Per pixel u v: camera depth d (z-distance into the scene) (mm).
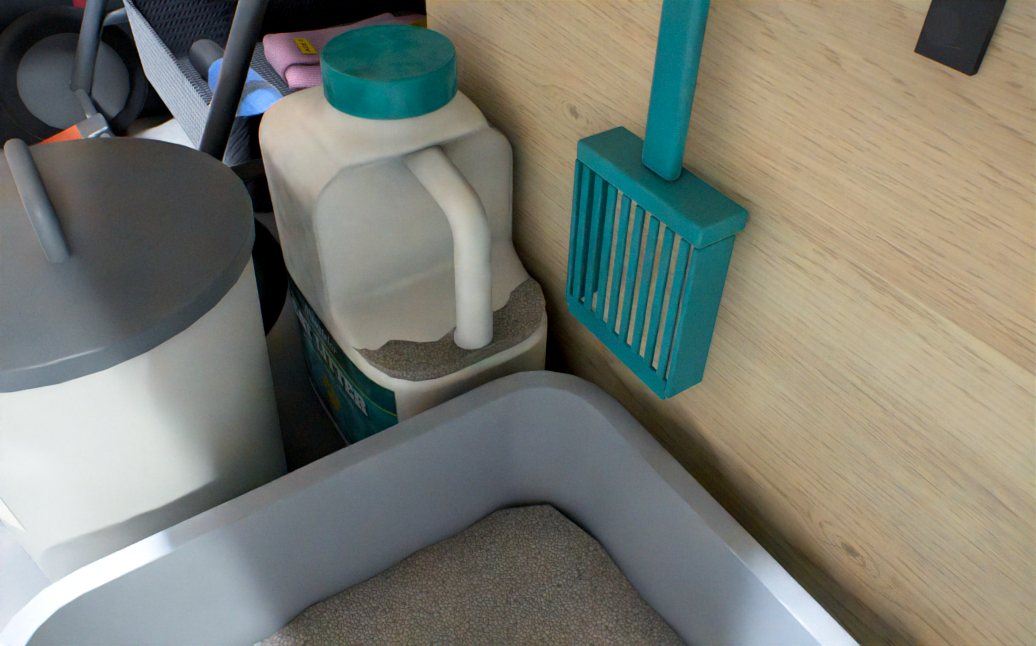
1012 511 353
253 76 857
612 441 521
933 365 361
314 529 497
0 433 422
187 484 498
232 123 668
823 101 361
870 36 331
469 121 530
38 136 997
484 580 551
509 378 544
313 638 519
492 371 568
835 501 445
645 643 519
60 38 953
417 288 586
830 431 430
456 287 527
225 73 644
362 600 536
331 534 508
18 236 444
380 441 502
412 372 536
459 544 572
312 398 730
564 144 548
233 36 633
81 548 502
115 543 502
